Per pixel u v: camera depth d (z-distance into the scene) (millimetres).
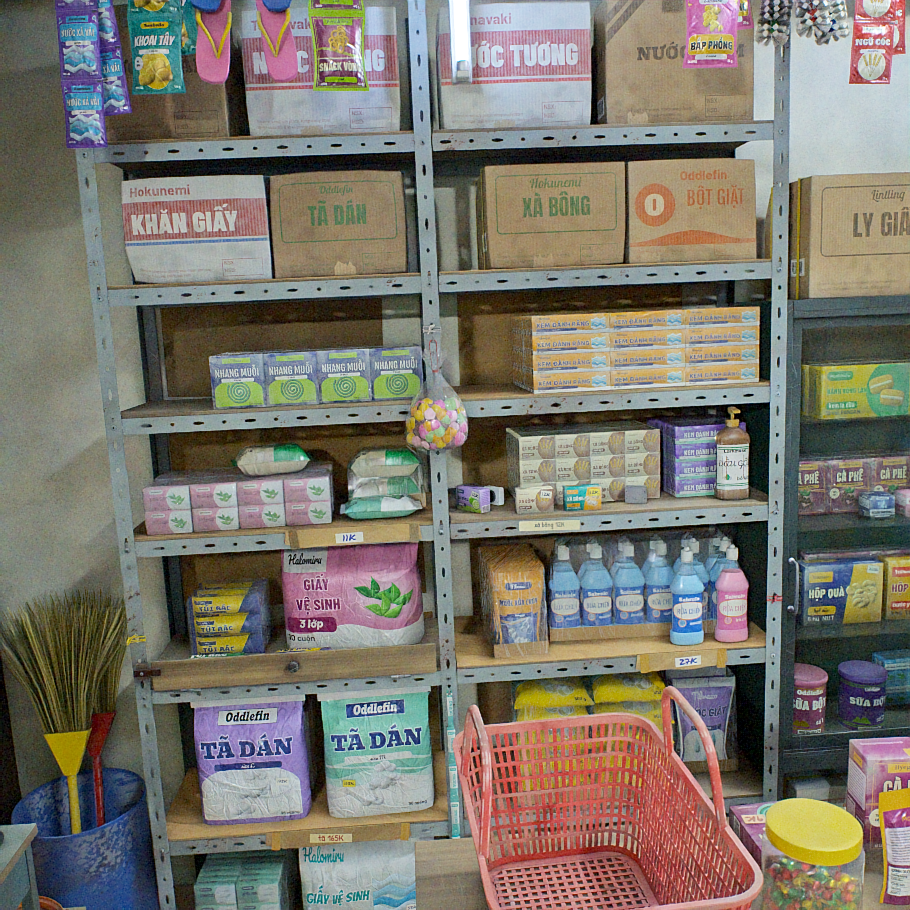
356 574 2265
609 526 2125
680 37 1978
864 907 1145
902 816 1132
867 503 2306
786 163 2008
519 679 2175
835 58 2340
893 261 2112
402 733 2228
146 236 1965
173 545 2064
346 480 2440
